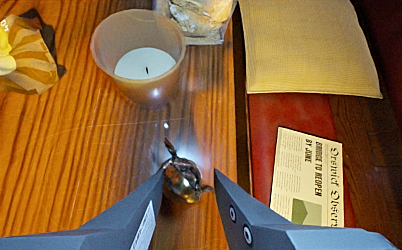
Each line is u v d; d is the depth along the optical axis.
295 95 0.576
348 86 0.505
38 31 0.201
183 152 0.197
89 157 0.184
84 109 0.198
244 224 0.071
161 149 0.195
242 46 0.670
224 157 0.201
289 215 0.451
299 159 0.502
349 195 0.498
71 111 0.196
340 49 0.488
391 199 0.536
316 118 0.560
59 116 0.193
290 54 0.468
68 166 0.179
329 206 0.471
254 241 0.064
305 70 0.472
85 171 0.179
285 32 0.487
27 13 0.226
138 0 0.255
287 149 0.507
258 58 0.486
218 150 0.203
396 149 0.532
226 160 0.201
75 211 0.168
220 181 0.101
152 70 0.191
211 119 0.213
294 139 0.519
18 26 0.197
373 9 0.587
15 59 0.194
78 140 0.188
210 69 0.235
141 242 0.080
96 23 0.234
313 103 0.575
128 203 0.078
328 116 0.564
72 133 0.189
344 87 0.507
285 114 0.551
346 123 0.618
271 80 0.468
